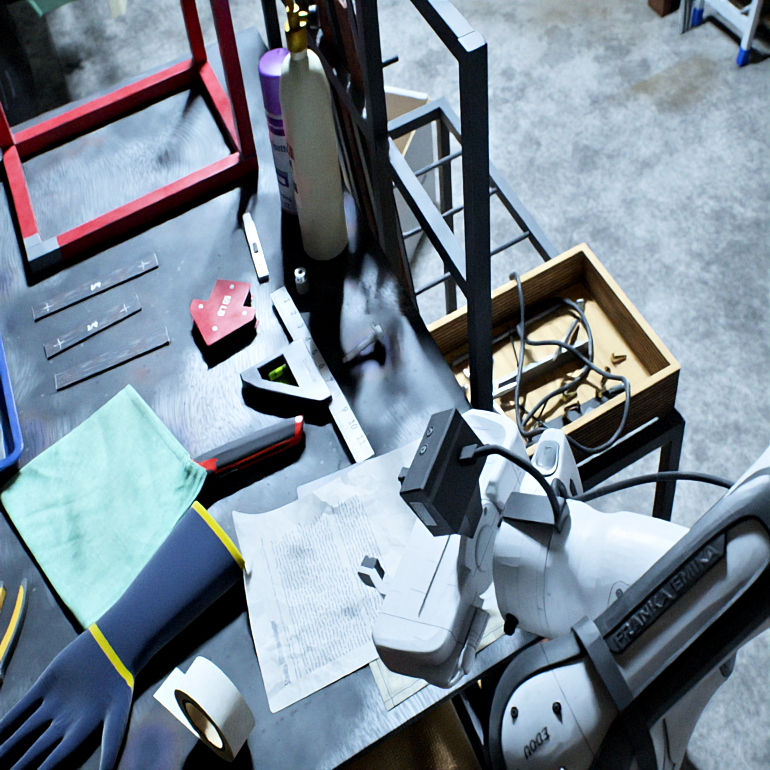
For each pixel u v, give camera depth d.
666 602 0.597
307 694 1.052
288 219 1.523
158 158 1.655
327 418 1.277
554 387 1.625
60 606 1.154
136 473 1.253
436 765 1.690
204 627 1.115
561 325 1.706
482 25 3.496
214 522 1.143
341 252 1.464
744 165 2.892
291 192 1.502
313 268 1.450
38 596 1.166
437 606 0.771
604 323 1.697
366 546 1.151
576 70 3.270
